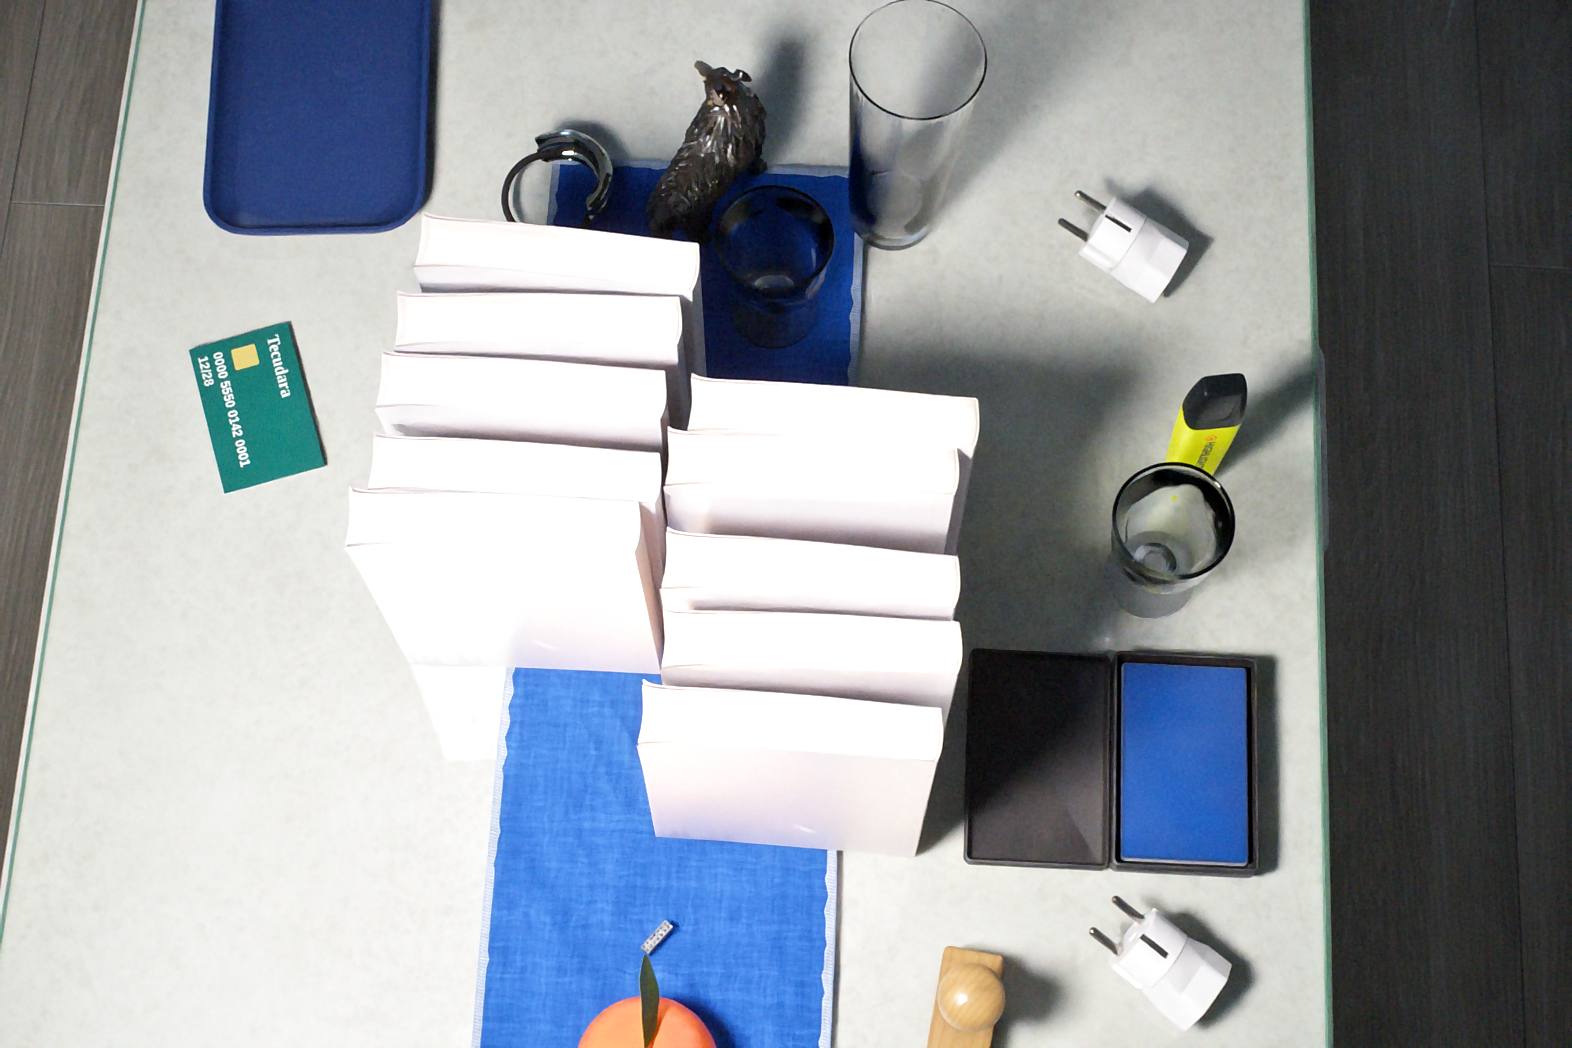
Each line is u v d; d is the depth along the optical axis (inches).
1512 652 89.91
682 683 44.78
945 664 43.70
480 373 45.50
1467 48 98.12
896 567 44.29
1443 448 92.51
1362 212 95.72
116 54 97.91
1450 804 88.05
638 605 47.12
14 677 89.48
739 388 45.42
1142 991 48.87
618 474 44.87
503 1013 49.05
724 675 44.29
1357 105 97.26
